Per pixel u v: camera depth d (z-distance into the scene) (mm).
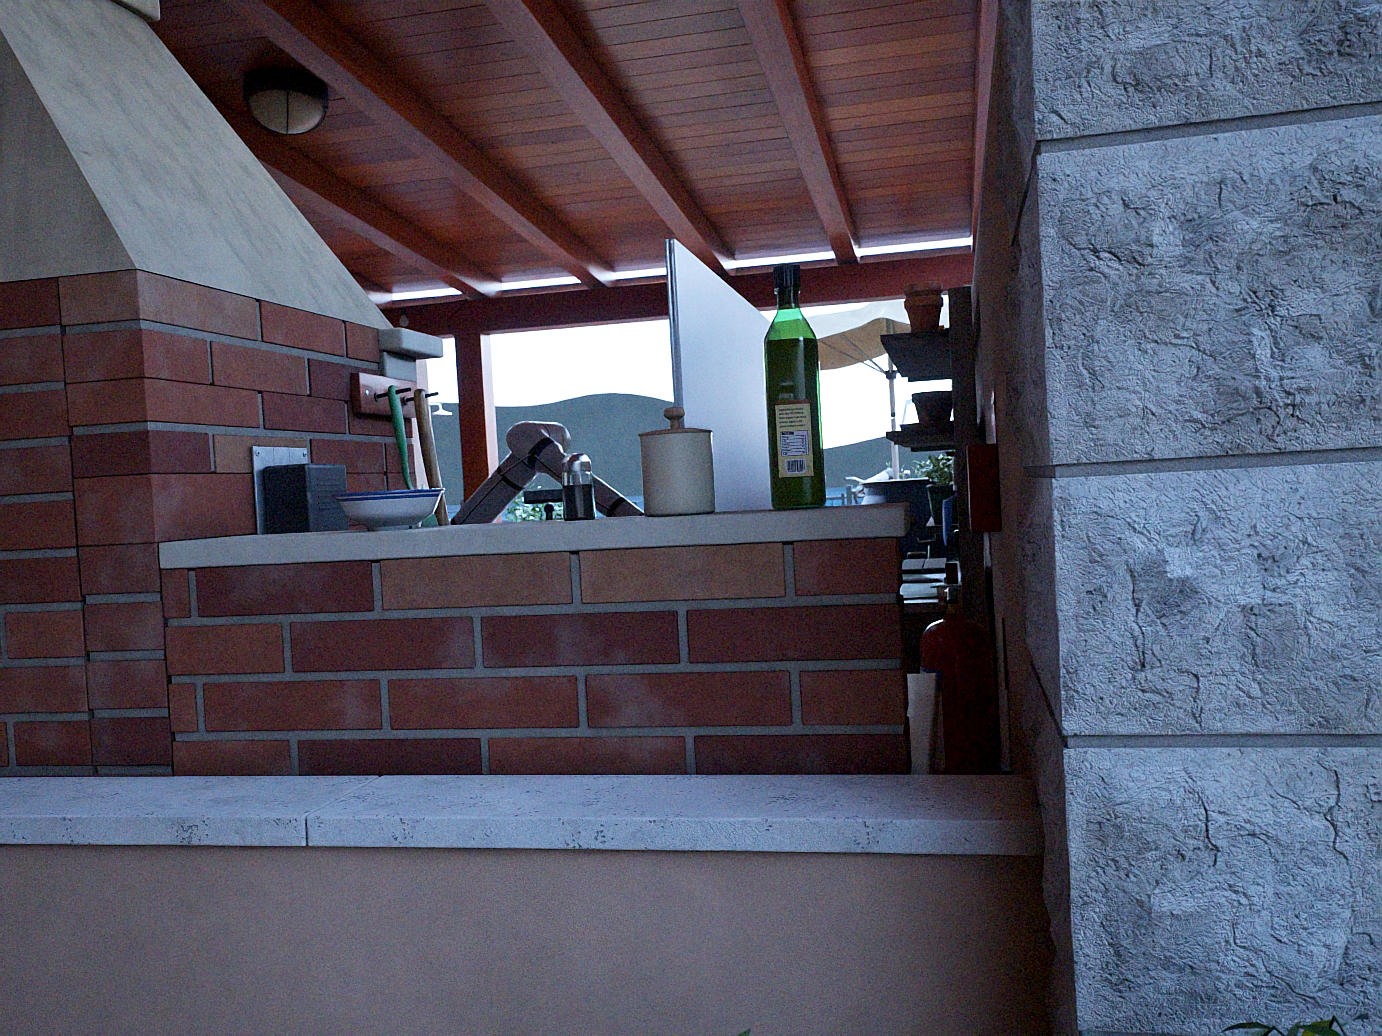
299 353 1931
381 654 1499
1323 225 885
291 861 1347
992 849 1164
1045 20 928
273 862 1352
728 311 3641
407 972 1322
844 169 4761
